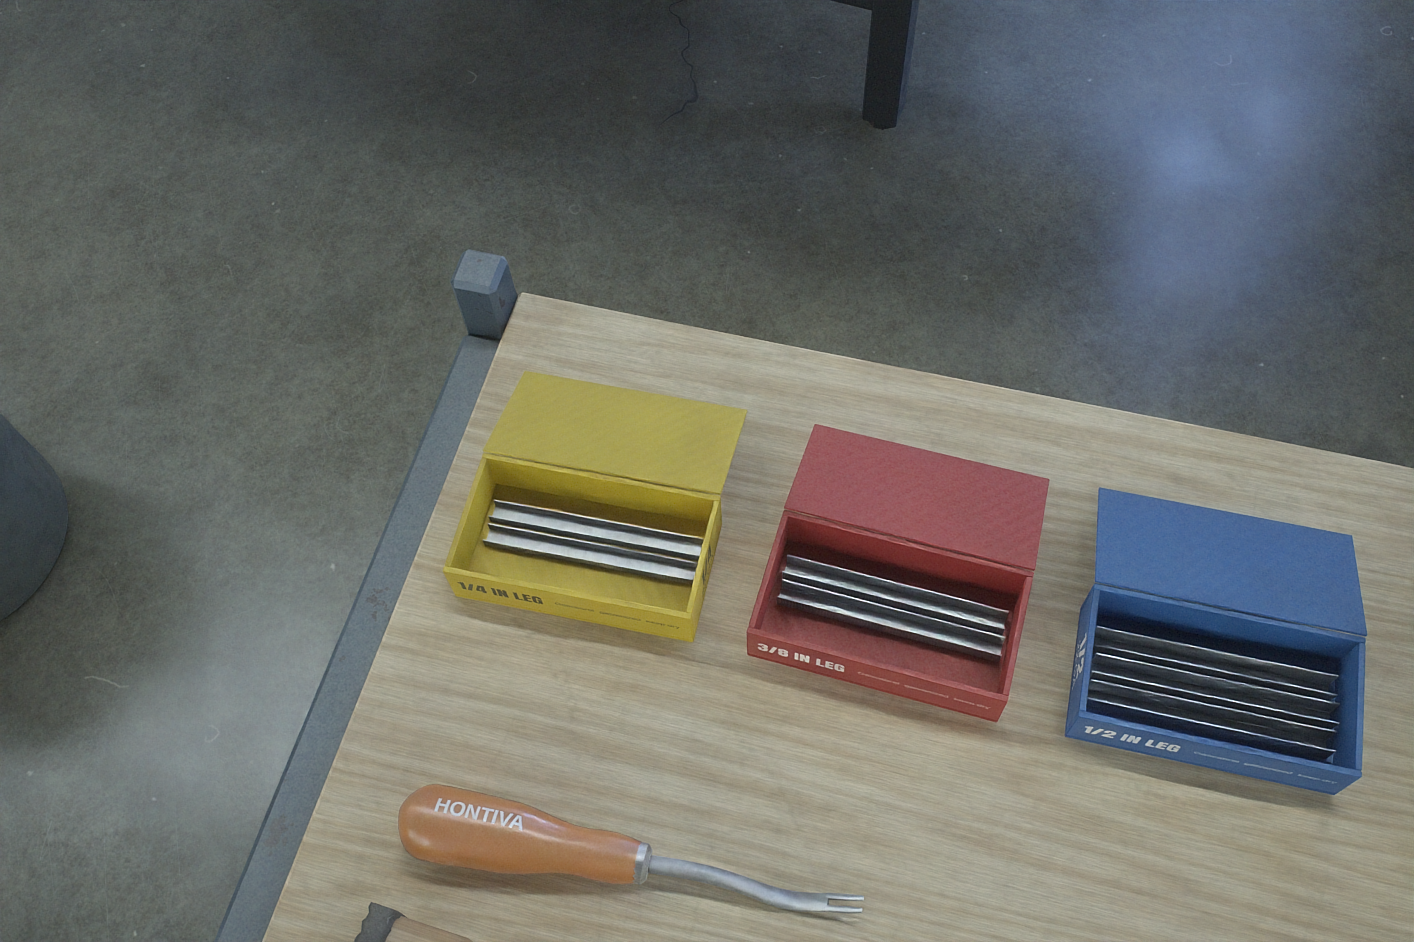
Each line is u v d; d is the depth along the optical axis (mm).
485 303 700
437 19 2018
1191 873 576
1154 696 599
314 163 1898
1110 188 1836
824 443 660
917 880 578
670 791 598
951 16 1990
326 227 1846
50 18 2046
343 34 2010
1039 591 637
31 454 1588
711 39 1984
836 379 694
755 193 1851
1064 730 606
